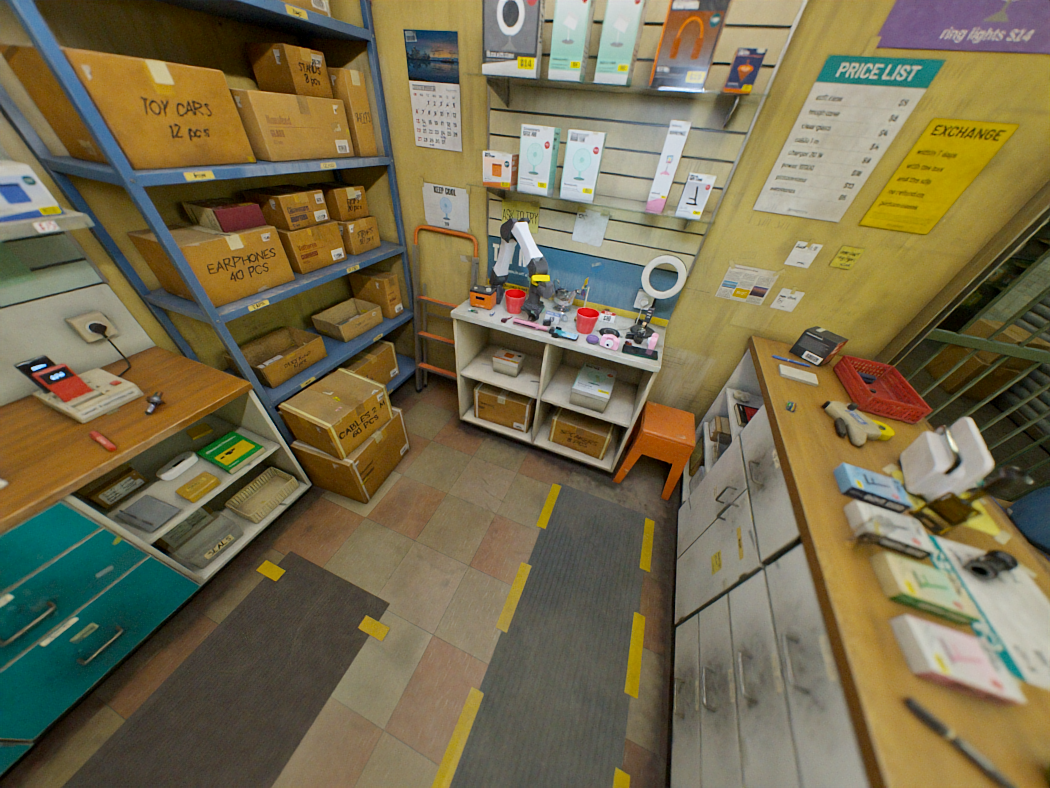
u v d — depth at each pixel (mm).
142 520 1141
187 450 1410
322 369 1694
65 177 1020
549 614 1412
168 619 1292
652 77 1027
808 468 932
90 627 1015
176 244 1025
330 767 1043
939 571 686
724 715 869
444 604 1413
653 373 1436
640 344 1523
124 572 1052
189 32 1185
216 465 1353
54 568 900
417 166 1672
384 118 1567
